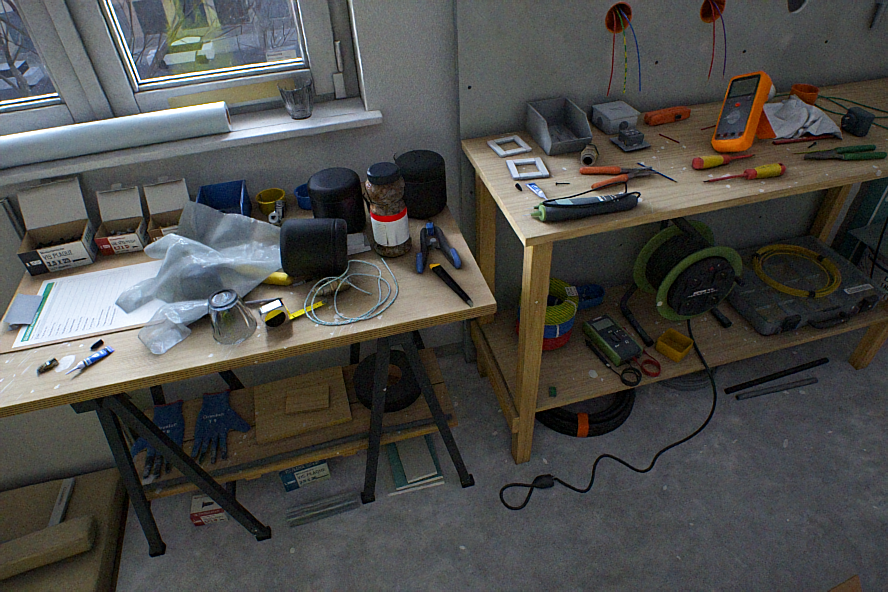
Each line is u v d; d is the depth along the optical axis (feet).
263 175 4.580
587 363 5.290
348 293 3.677
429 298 3.605
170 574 4.754
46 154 3.950
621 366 5.243
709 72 4.524
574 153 4.335
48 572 4.503
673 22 4.421
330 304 3.601
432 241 3.951
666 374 5.145
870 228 6.563
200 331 3.459
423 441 5.554
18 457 5.147
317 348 3.394
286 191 4.725
